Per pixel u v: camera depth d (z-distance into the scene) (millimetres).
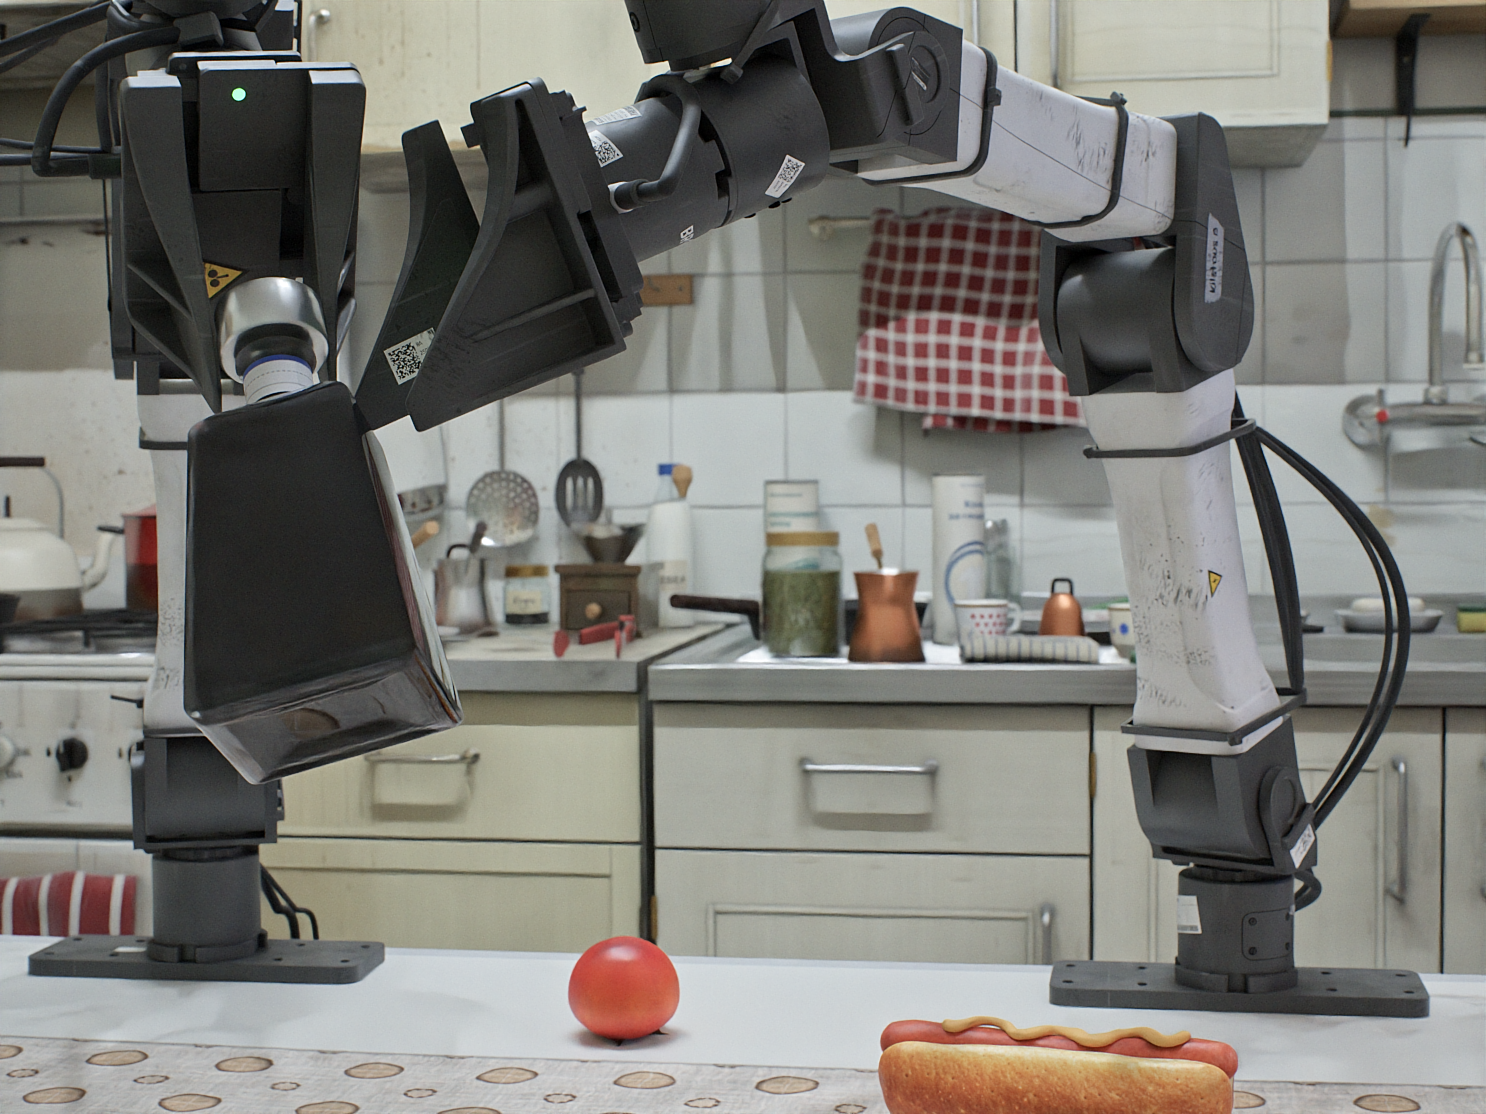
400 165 2634
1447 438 2678
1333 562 2705
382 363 815
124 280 826
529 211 760
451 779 2298
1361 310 2688
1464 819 2100
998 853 2191
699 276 2817
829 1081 1004
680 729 2217
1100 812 2154
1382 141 2677
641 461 2836
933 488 2480
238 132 810
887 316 2690
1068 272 1084
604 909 2281
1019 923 2171
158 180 786
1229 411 1090
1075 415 2628
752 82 831
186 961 1226
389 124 2544
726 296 2811
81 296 2910
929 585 2784
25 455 2923
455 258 830
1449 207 2667
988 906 2175
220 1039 1091
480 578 2601
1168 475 1073
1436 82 2671
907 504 2785
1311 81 2381
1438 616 2569
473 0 2522
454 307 758
